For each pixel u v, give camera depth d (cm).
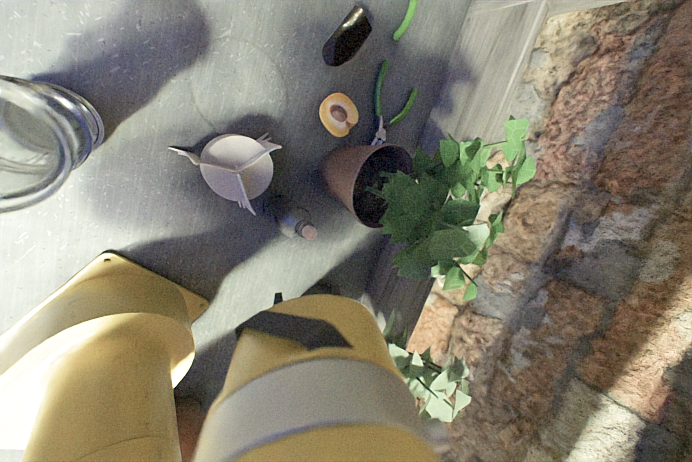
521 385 38.9
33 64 19.3
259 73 28.4
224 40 25.6
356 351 8.8
